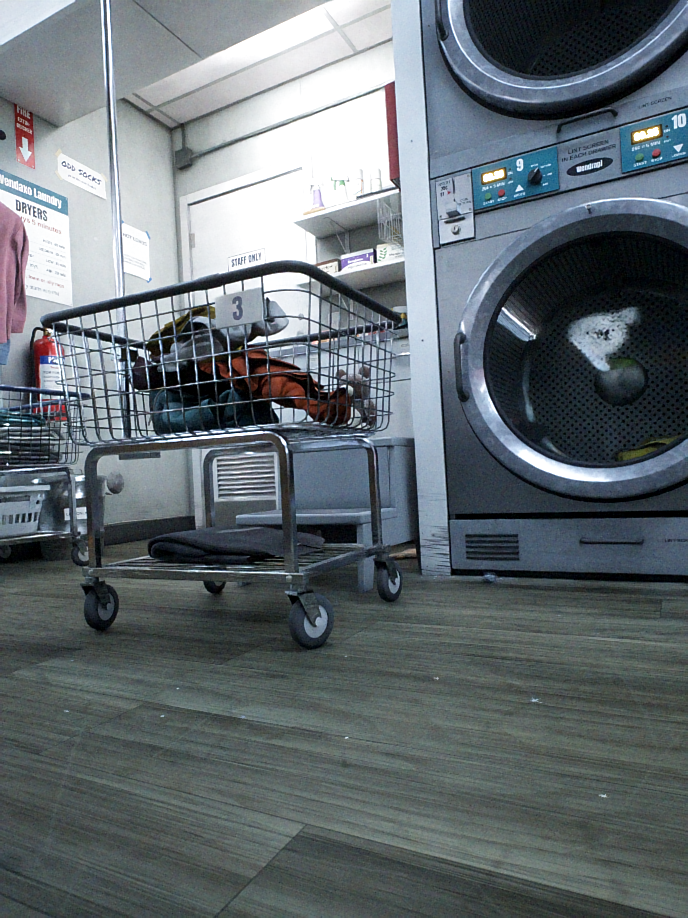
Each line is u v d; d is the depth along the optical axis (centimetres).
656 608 130.7
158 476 365.6
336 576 192.6
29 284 297.4
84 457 320.3
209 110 372.1
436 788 62.1
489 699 84.9
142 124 369.3
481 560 178.3
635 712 78.0
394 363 261.6
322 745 73.3
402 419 260.2
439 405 183.6
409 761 68.1
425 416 185.7
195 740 76.6
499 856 50.8
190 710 86.6
